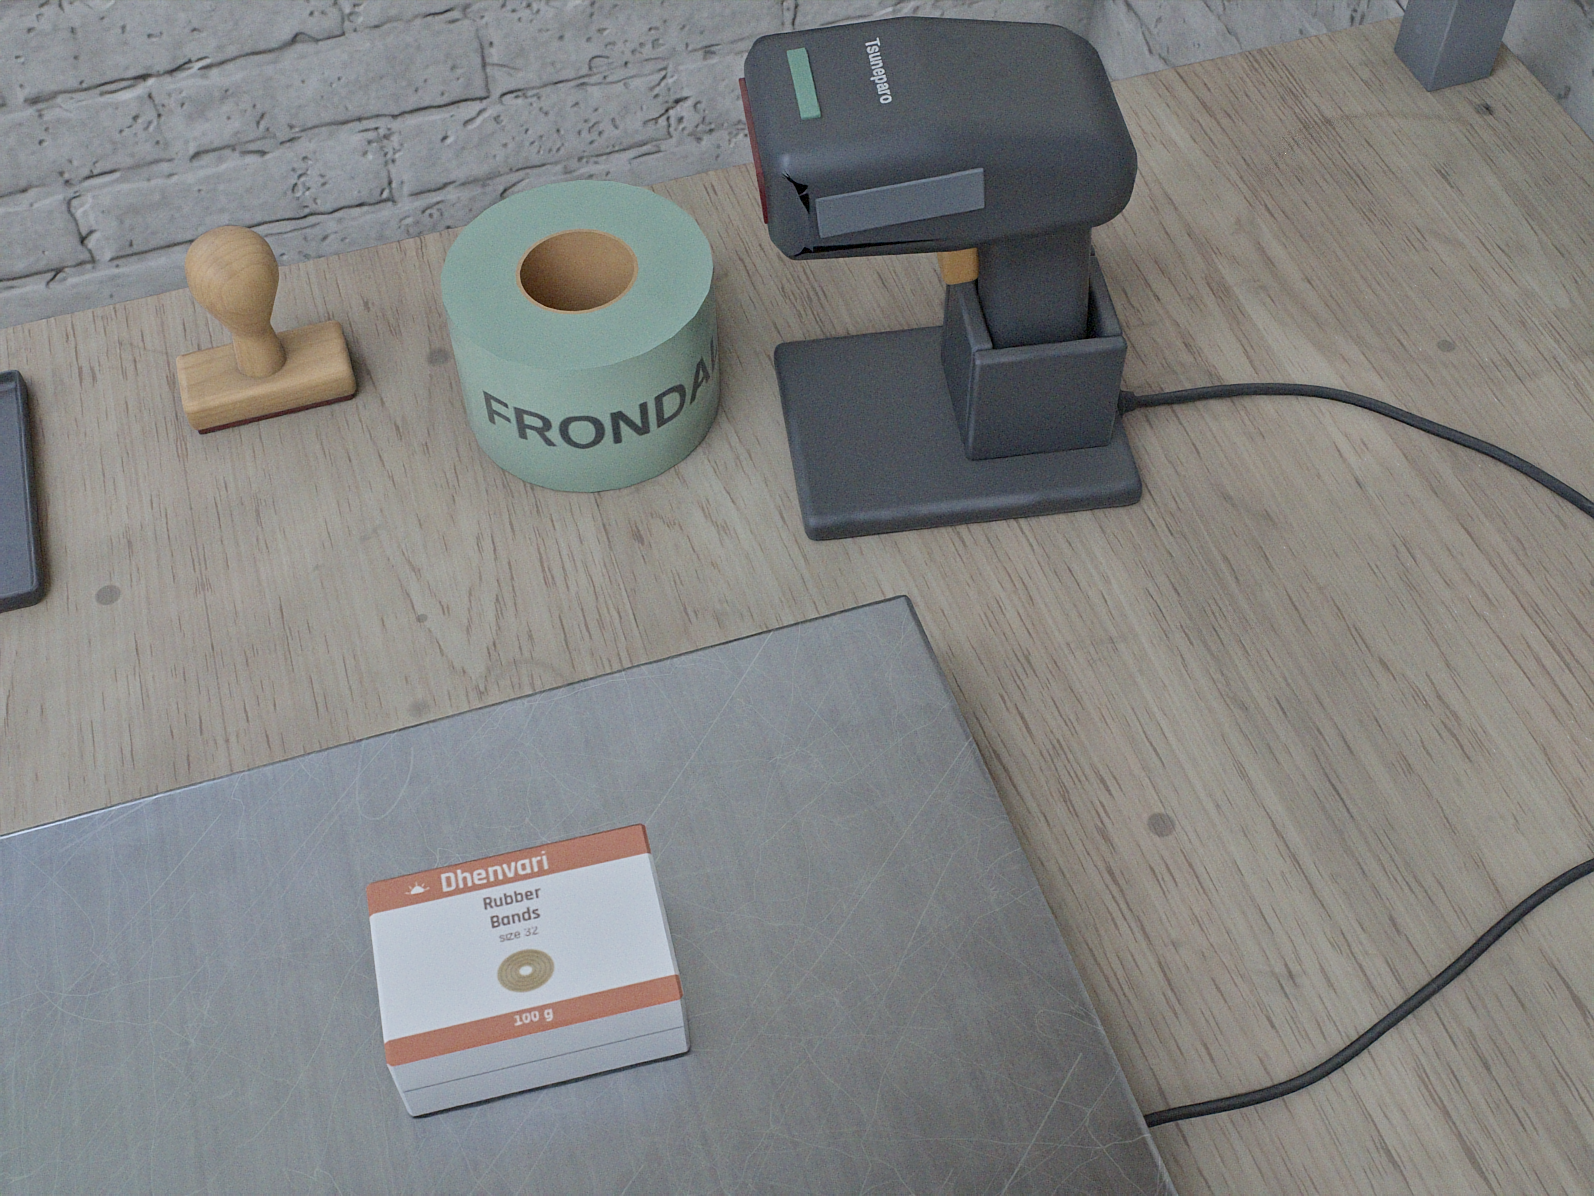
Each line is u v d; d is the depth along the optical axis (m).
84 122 1.182
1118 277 0.728
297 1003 0.484
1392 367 0.695
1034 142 0.542
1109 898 0.563
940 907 0.496
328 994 0.485
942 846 0.507
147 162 1.217
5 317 1.276
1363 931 0.555
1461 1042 0.533
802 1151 0.456
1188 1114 0.513
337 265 0.743
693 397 0.658
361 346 0.715
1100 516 0.654
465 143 1.281
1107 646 0.620
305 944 0.494
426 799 0.520
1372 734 0.597
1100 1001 0.543
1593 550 0.640
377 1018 0.480
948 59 0.556
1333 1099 0.523
